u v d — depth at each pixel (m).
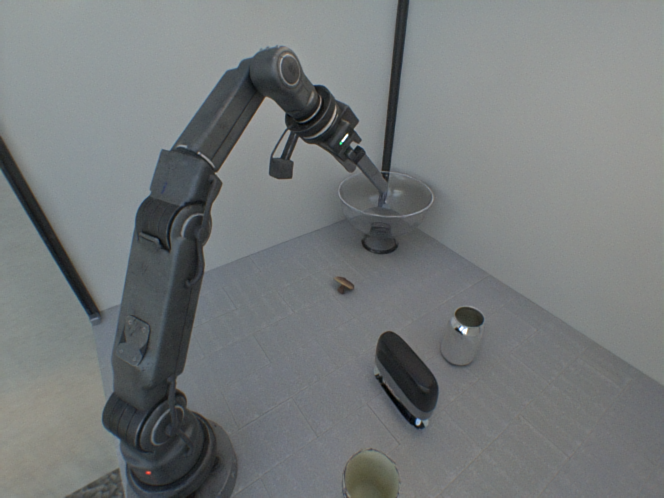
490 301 0.841
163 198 0.349
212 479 0.492
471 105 0.799
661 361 0.653
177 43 0.630
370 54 0.874
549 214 0.737
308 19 0.743
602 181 0.635
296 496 0.516
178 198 0.345
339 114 0.443
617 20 0.542
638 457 0.561
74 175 0.640
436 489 0.525
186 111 0.696
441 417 0.614
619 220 0.634
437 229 1.022
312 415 0.615
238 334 0.755
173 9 0.601
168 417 0.388
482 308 0.823
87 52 0.564
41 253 0.807
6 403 0.941
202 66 0.672
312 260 0.959
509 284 0.880
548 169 0.707
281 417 0.611
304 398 0.640
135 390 0.365
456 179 0.905
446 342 0.685
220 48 0.674
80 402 1.076
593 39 0.575
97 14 0.548
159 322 0.351
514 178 0.774
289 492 0.520
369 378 0.674
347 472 0.468
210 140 0.360
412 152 1.000
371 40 0.856
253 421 0.605
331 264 0.946
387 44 0.888
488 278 0.907
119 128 0.644
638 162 0.582
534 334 0.762
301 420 0.608
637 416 0.616
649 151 0.565
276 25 0.712
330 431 0.593
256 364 0.696
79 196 0.662
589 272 0.709
